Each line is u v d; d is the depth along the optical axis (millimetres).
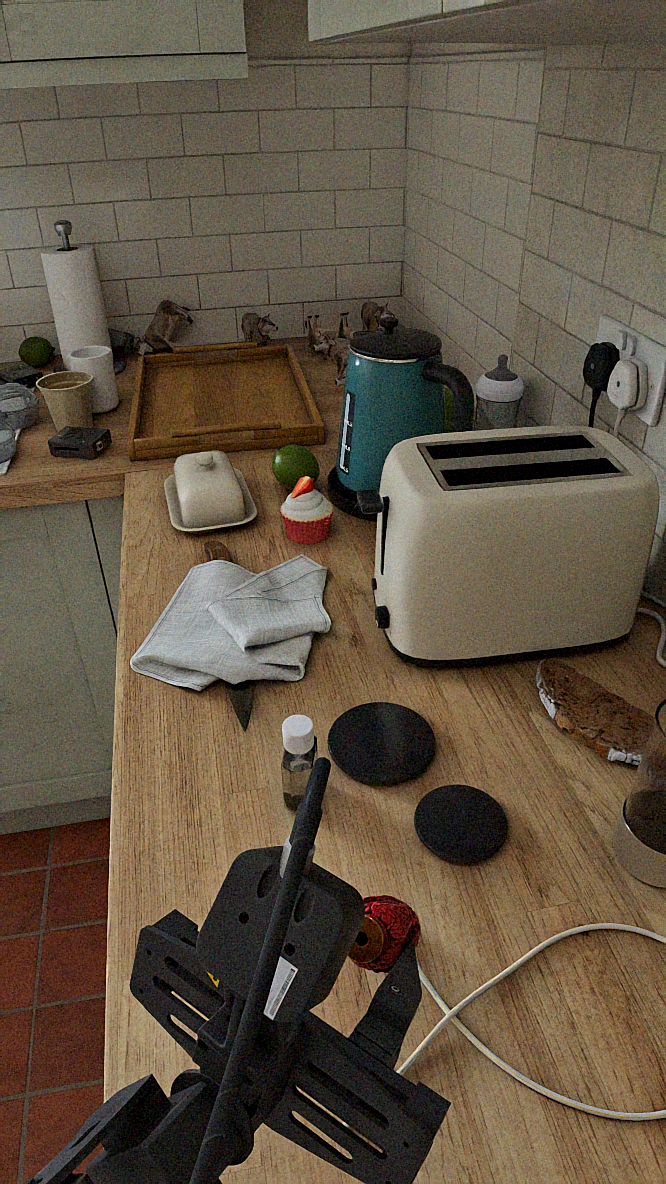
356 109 1448
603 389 880
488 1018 479
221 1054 270
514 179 1065
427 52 1340
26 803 1544
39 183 1408
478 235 1219
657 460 825
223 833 602
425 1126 274
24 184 1404
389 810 619
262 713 713
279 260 1584
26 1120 1204
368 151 1497
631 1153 413
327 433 1244
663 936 522
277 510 1033
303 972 249
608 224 852
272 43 1363
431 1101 292
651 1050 459
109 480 1139
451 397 1224
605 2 350
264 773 653
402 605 728
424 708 716
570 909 542
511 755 665
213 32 1073
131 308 1577
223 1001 336
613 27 533
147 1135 255
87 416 1257
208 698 731
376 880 565
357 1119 288
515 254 1097
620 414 844
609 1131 423
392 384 916
